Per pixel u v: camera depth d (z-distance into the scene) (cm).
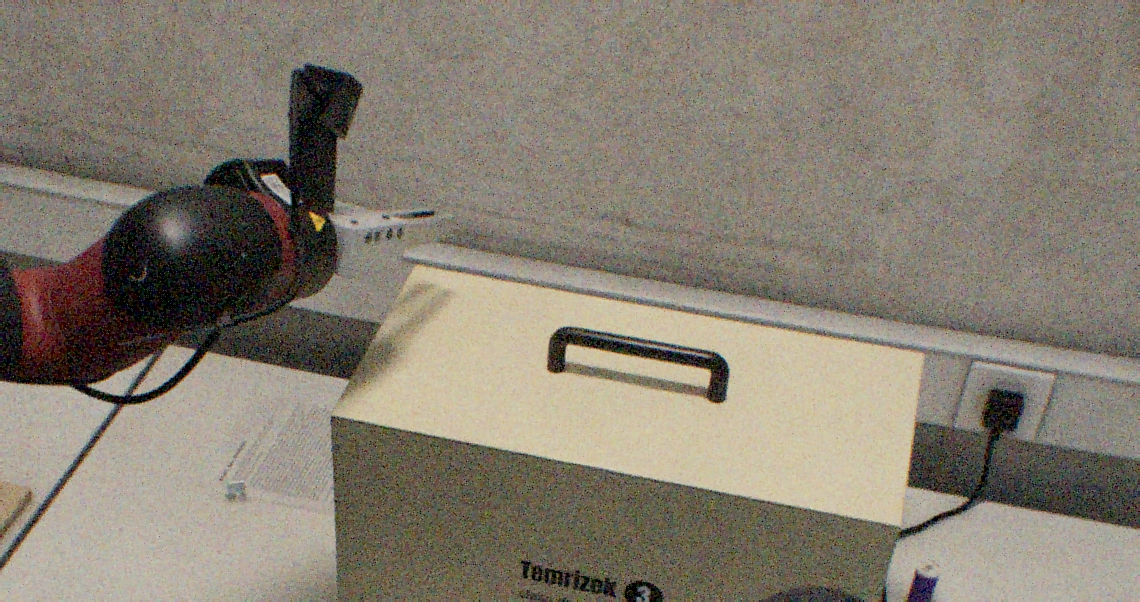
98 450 180.0
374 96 171.9
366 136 175.3
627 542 131.5
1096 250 161.6
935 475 184.4
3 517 169.1
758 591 131.1
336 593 164.2
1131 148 154.1
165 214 106.3
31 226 191.4
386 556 140.2
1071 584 168.5
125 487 175.5
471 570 138.5
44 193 187.5
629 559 132.7
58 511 172.2
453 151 173.6
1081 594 167.4
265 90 175.1
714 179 167.4
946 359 169.6
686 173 167.8
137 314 109.0
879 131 159.4
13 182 188.0
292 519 172.4
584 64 163.1
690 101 162.6
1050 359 167.6
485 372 136.0
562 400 133.4
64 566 165.9
